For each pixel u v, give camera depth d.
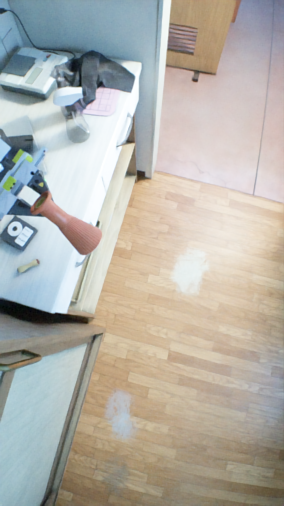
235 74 1.976
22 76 0.860
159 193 1.715
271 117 1.875
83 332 0.909
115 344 1.488
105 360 1.467
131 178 1.643
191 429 1.380
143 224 1.663
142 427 1.382
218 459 1.340
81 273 1.175
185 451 1.351
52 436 1.043
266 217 1.679
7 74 0.838
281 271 1.594
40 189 0.550
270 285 1.573
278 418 1.390
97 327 1.370
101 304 1.542
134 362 1.465
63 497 1.283
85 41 0.915
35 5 0.798
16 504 0.734
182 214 1.681
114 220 1.575
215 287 1.569
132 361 1.467
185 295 1.557
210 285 1.572
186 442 1.363
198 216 1.678
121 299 1.549
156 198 1.707
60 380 0.963
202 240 1.639
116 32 0.855
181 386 1.435
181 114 1.869
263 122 1.868
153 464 1.335
